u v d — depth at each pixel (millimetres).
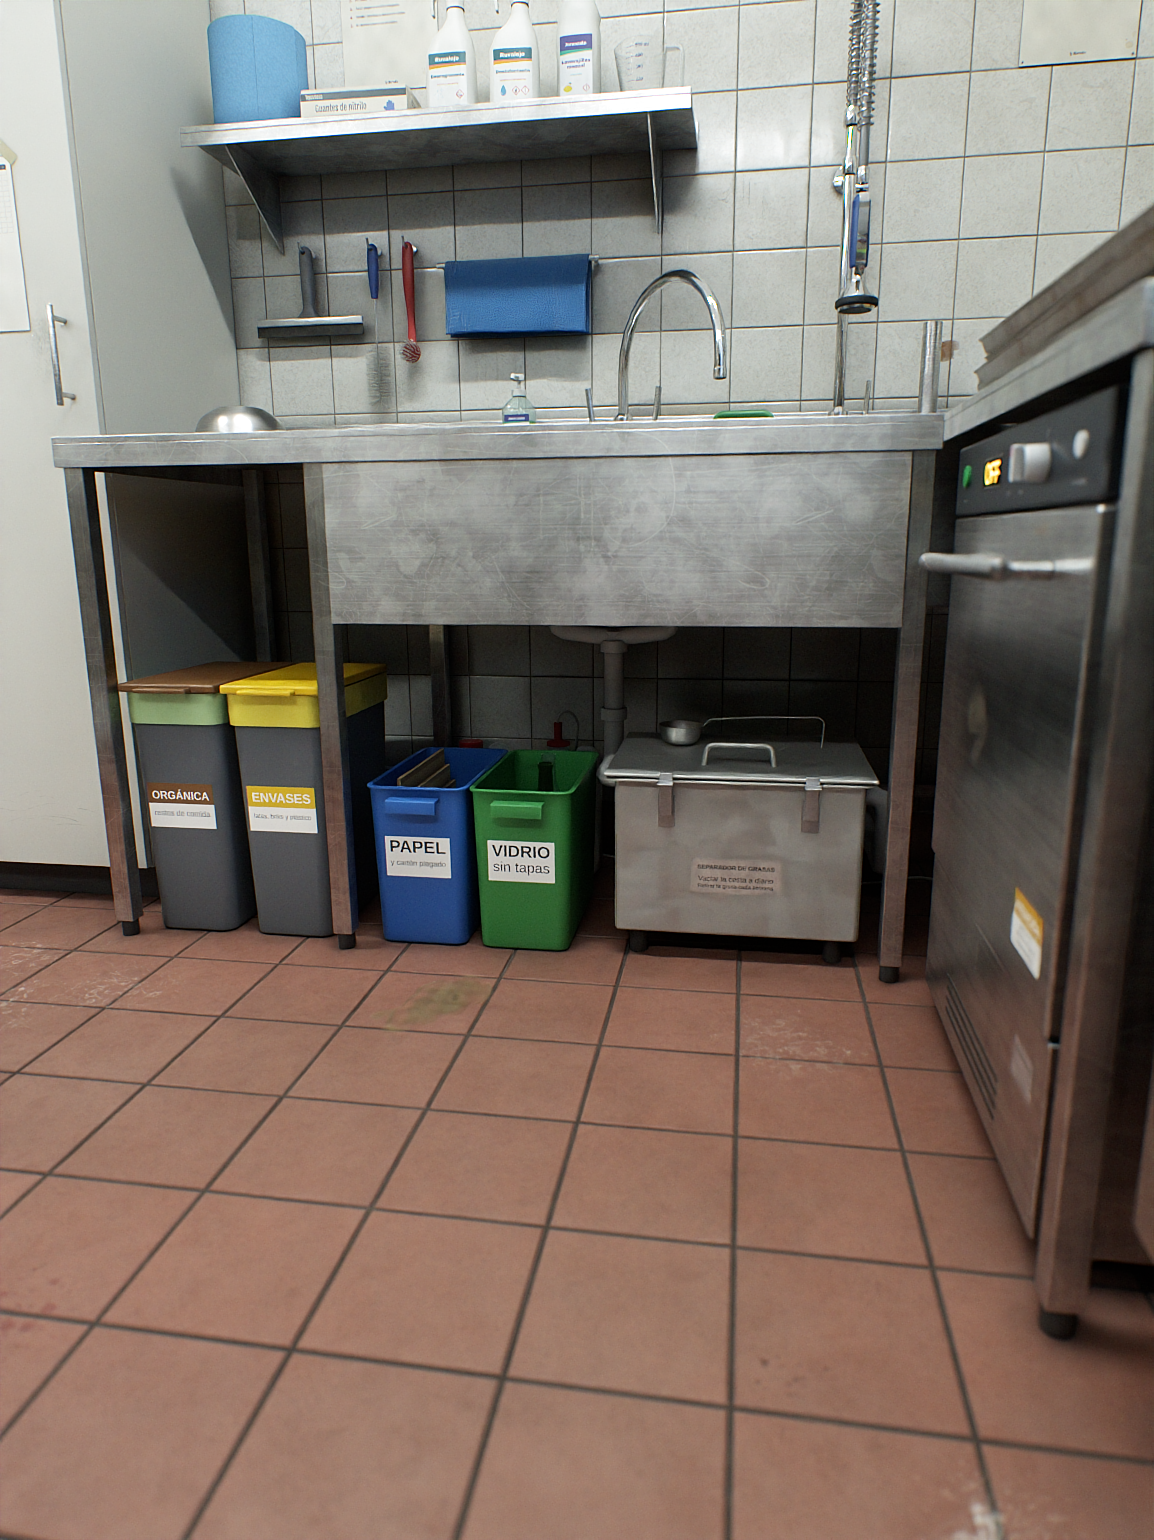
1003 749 1107
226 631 2272
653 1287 984
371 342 2232
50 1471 793
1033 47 1905
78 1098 1326
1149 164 1918
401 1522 750
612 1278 996
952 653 1391
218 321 2200
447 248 2161
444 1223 1078
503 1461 799
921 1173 1157
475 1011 1562
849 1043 1455
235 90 1944
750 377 2118
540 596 1595
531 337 2175
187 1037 1487
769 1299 967
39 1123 1269
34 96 1699
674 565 1550
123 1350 911
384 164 2110
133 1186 1144
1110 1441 813
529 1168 1171
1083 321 912
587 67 1916
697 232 2073
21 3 1669
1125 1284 983
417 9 2065
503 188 2117
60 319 1759
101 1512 759
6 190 1741
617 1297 971
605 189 2084
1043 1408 844
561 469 1546
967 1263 1013
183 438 1628
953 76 1938
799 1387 867
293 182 2183
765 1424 831
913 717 1547
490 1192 1129
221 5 2128
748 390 2124
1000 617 1136
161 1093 1337
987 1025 1165
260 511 2301
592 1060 1414
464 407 2229
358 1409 848
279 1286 988
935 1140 1219
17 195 1741
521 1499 767
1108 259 862
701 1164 1176
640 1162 1181
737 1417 838
